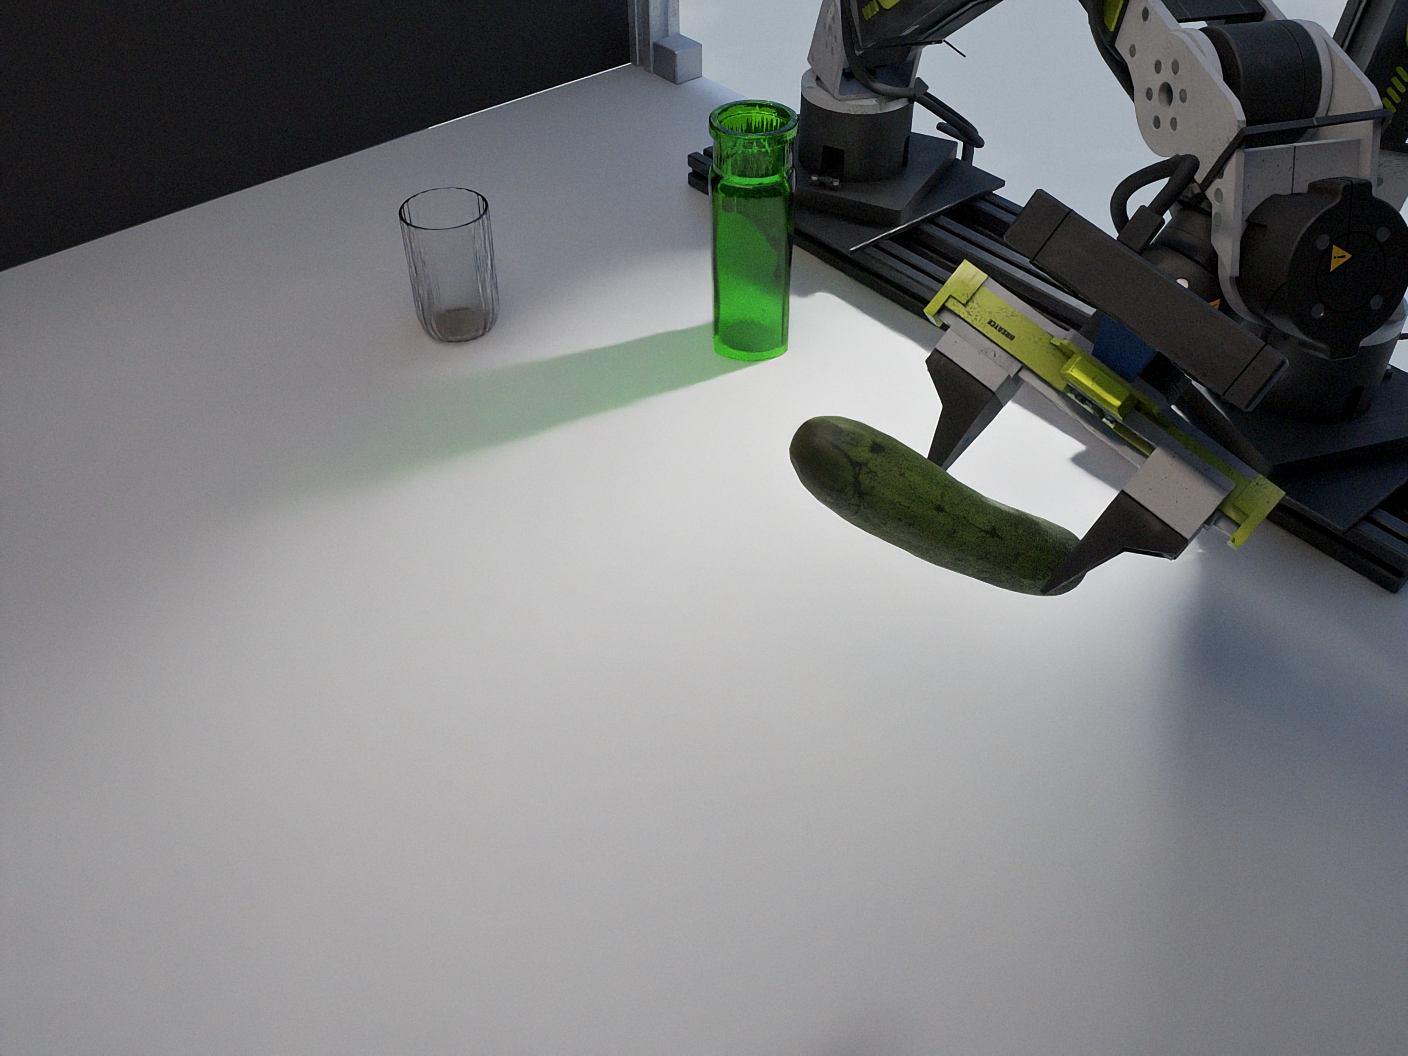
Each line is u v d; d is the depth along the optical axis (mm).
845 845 647
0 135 1023
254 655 748
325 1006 585
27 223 1073
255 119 1155
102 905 624
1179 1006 580
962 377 620
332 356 976
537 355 974
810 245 1074
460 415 919
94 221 1110
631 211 1140
